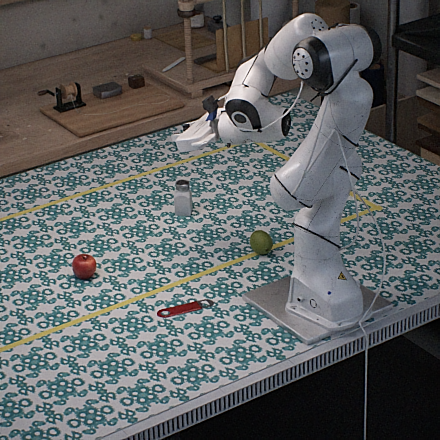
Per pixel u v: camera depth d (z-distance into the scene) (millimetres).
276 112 3248
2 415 2908
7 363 3091
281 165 3995
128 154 4107
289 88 4611
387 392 4060
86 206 3800
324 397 4050
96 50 4925
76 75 4705
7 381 3025
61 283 3414
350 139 2955
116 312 3276
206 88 4549
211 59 4622
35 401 2951
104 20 4965
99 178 3962
